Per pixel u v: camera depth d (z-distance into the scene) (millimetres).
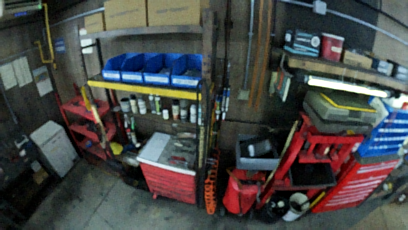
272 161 1122
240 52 1271
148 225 1501
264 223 1462
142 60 1450
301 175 1210
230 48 1277
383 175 777
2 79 1185
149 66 1175
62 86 2208
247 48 1237
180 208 1775
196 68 1374
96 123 1463
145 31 934
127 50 1543
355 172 885
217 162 1812
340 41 680
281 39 1121
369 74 617
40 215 1128
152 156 1527
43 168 1747
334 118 778
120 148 2131
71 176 1984
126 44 1515
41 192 1487
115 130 1954
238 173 1504
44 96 2034
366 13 724
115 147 2144
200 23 897
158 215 1654
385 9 594
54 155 1792
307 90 1224
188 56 1345
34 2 1094
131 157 1800
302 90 1239
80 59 1192
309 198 1374
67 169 2024
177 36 1350
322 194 1224
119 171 1832
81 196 1696
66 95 2274
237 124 1578
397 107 629
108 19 1015
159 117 1570
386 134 725
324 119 865
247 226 1466
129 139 2000
